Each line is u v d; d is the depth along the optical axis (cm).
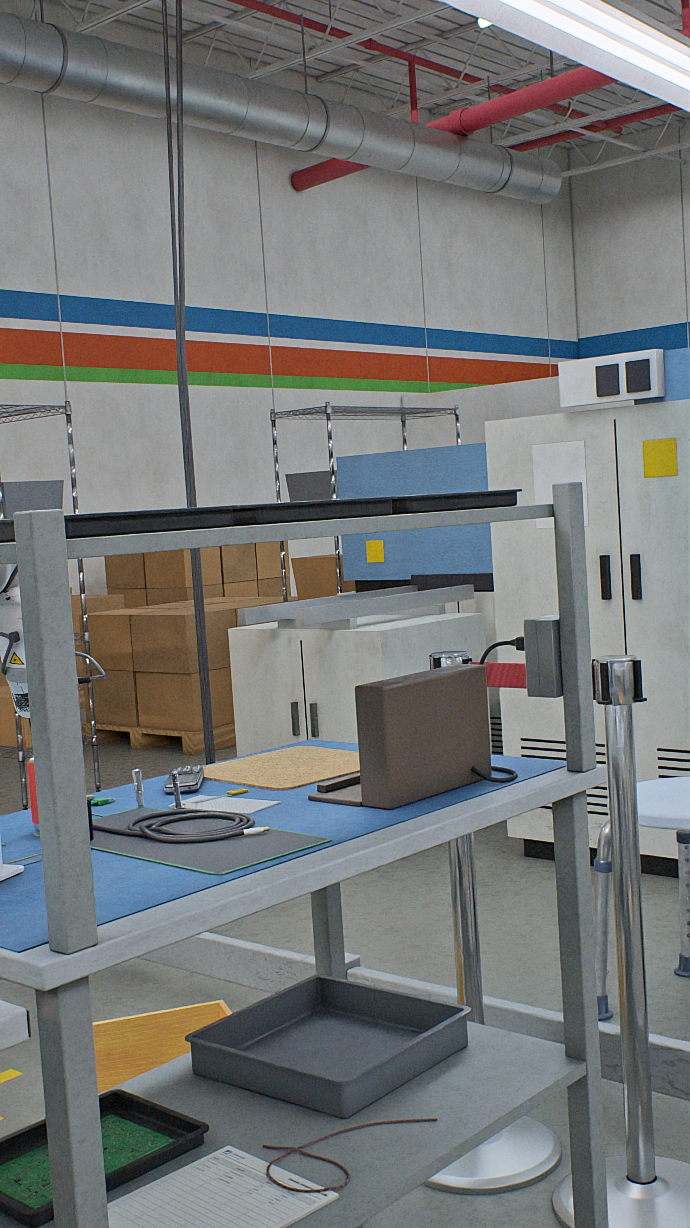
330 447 751.6
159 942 141.8
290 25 1201.8
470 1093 200.1
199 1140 188.5
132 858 168.9
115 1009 371.5
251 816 188.1
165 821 185.1
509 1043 217.5
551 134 1606.3
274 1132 191.6
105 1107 201.6
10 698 635.5
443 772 194.5
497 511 192.3
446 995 317.0
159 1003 373.9
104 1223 139.0
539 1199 256.7
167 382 1205.5
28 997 385.4
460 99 1456.4
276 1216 167.9
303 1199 171.7
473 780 199.9
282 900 155.5
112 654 804.4
